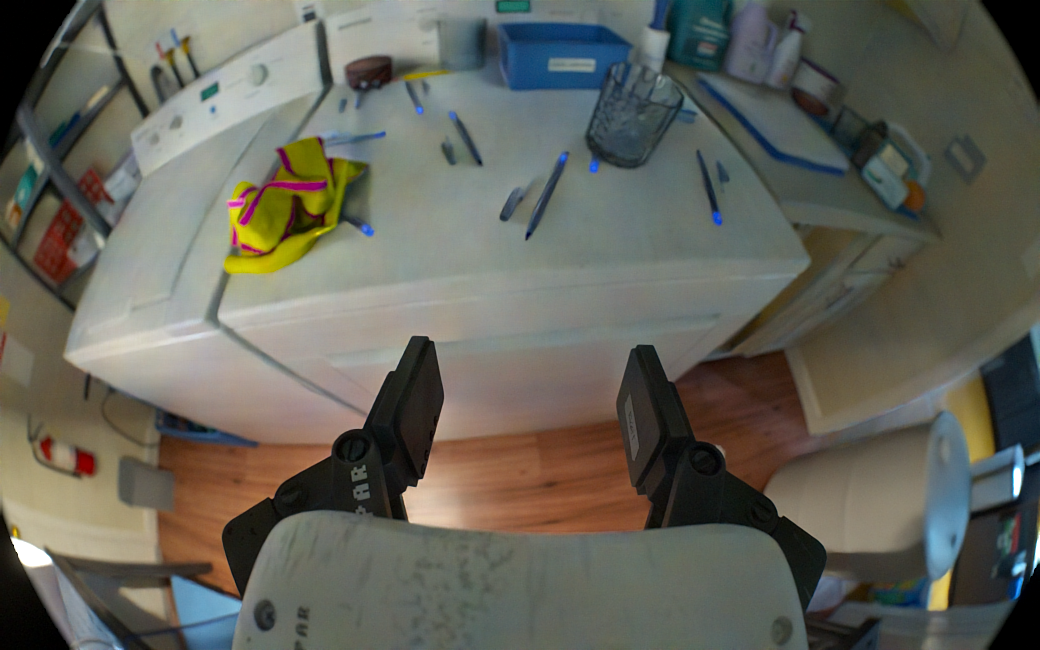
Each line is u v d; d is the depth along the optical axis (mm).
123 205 415
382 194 319
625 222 305
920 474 350
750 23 449
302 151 258
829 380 996
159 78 315
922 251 515
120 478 606
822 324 940
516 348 386
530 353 402
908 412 1087
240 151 390
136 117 366
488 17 447
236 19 339
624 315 368
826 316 860
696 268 294
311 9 413
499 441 1089
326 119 413
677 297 344
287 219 245
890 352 690
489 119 388
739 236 307
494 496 1006
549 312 340
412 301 288
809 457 874
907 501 355
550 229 298
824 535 589
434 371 110
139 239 312
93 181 355
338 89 472
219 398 479
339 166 285
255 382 419
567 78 415
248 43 415
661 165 353
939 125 301
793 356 1202
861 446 628
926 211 466
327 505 66
